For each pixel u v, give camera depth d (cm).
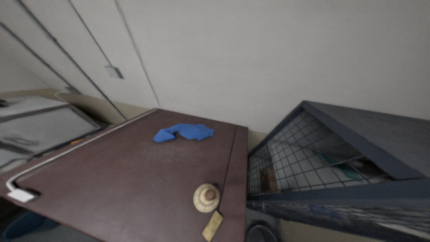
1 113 62.8
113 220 23.2
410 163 15.2
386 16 25.1
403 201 14.7
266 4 28.3
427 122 35.1
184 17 34.7
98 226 22.2
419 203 14.0
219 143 49.4
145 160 37.2
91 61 59.8
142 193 28.3
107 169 32.9
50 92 97.5
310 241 79.2
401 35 26.6
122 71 59.6
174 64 48.3
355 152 58.7
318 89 41.0
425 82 32.0
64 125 84.4
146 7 35.2
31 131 71.1
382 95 37.3
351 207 26.0
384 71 32.4
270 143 66.2
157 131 52.1
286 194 34.6
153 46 44.5
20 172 29.5
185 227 23.5
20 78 82.3
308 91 42.5
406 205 15.7
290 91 44.3
